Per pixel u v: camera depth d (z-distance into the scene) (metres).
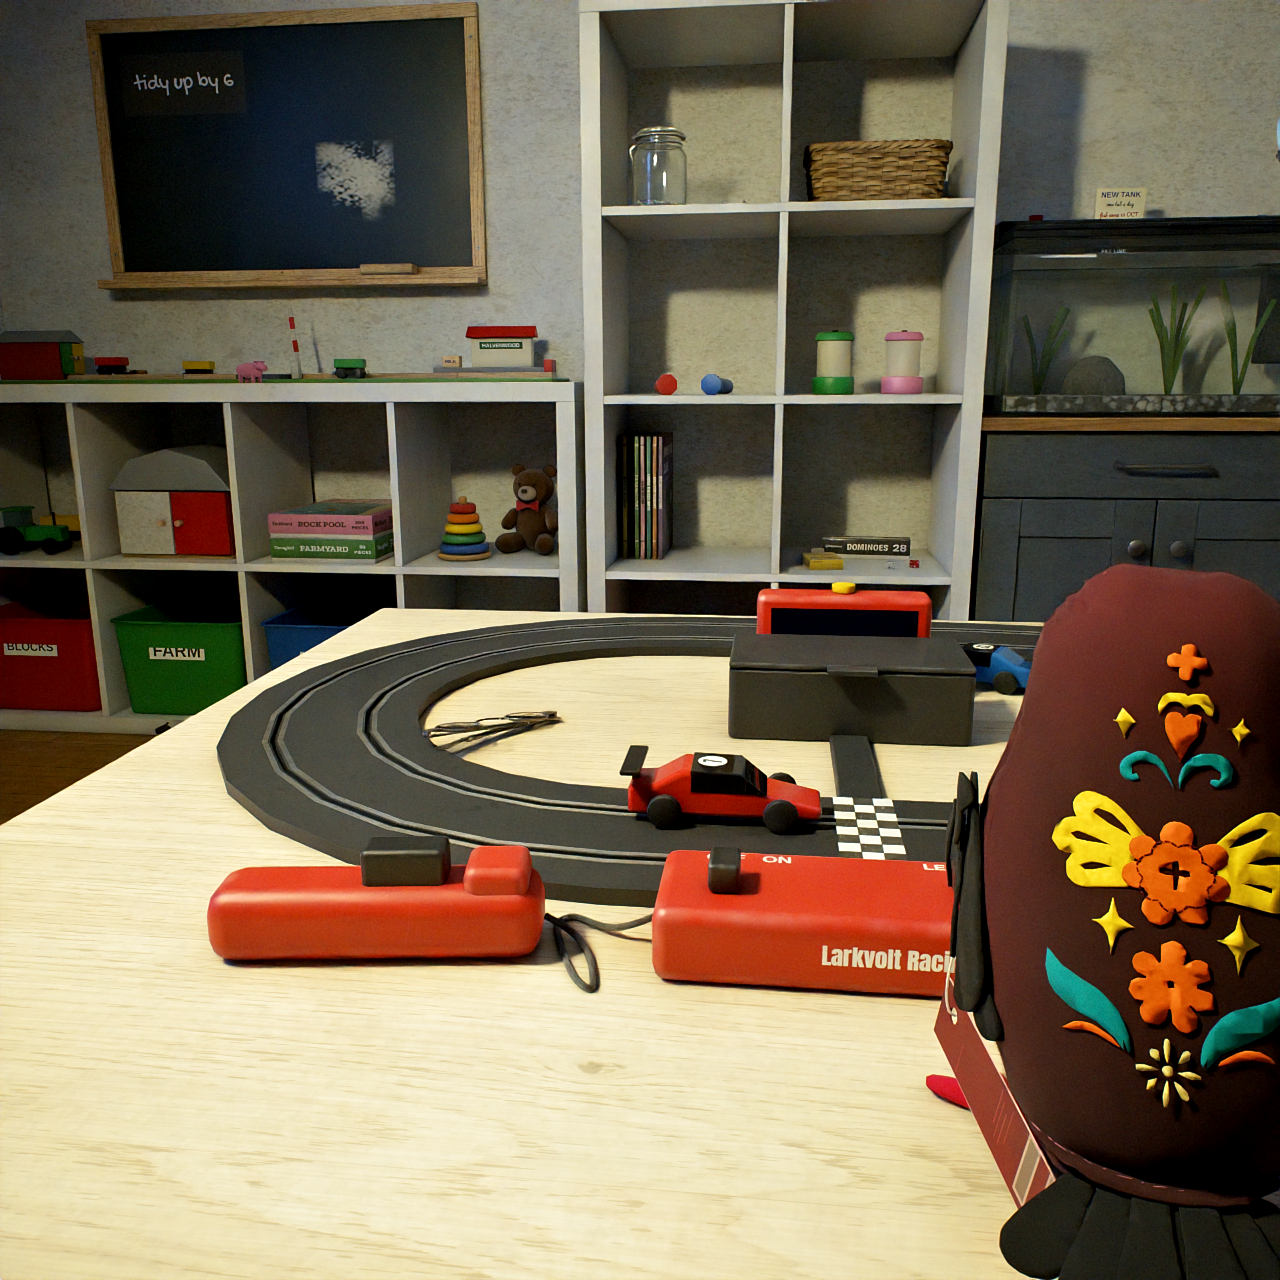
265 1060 0.370
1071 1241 0.256
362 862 0.428
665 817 0.536
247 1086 0.356
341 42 2.490
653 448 2.379
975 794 0.310
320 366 2.677
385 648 0.909
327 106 2.526
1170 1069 0.259
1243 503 2.127
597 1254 0.287
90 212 2.661
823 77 2.393
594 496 2.252
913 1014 0.395
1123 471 2.141
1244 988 0.260
